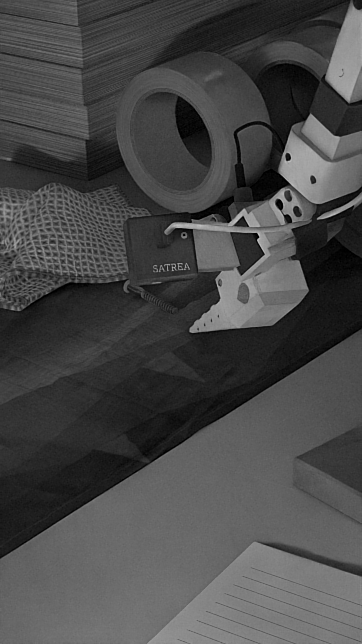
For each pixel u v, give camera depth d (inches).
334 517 30.83
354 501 30.45
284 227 31.79
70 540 30.47
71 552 30.09
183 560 29.70
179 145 47.07
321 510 31.08
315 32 46.59
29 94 48.70
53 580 29.28
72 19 46.22
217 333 38.38
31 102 48.77
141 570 29.46
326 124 30.76
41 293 40.33
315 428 34.04
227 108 43.42
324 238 34.01
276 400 35.25
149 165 46.01
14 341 38.42
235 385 35.90
